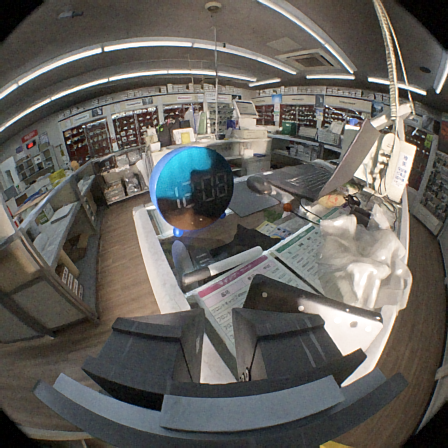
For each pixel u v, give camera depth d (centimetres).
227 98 408.9
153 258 26.3
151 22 69.7
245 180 56.4
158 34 97.2
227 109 468.8
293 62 182.8
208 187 28.8
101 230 193.8
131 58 140.2
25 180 224.1
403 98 124.4
